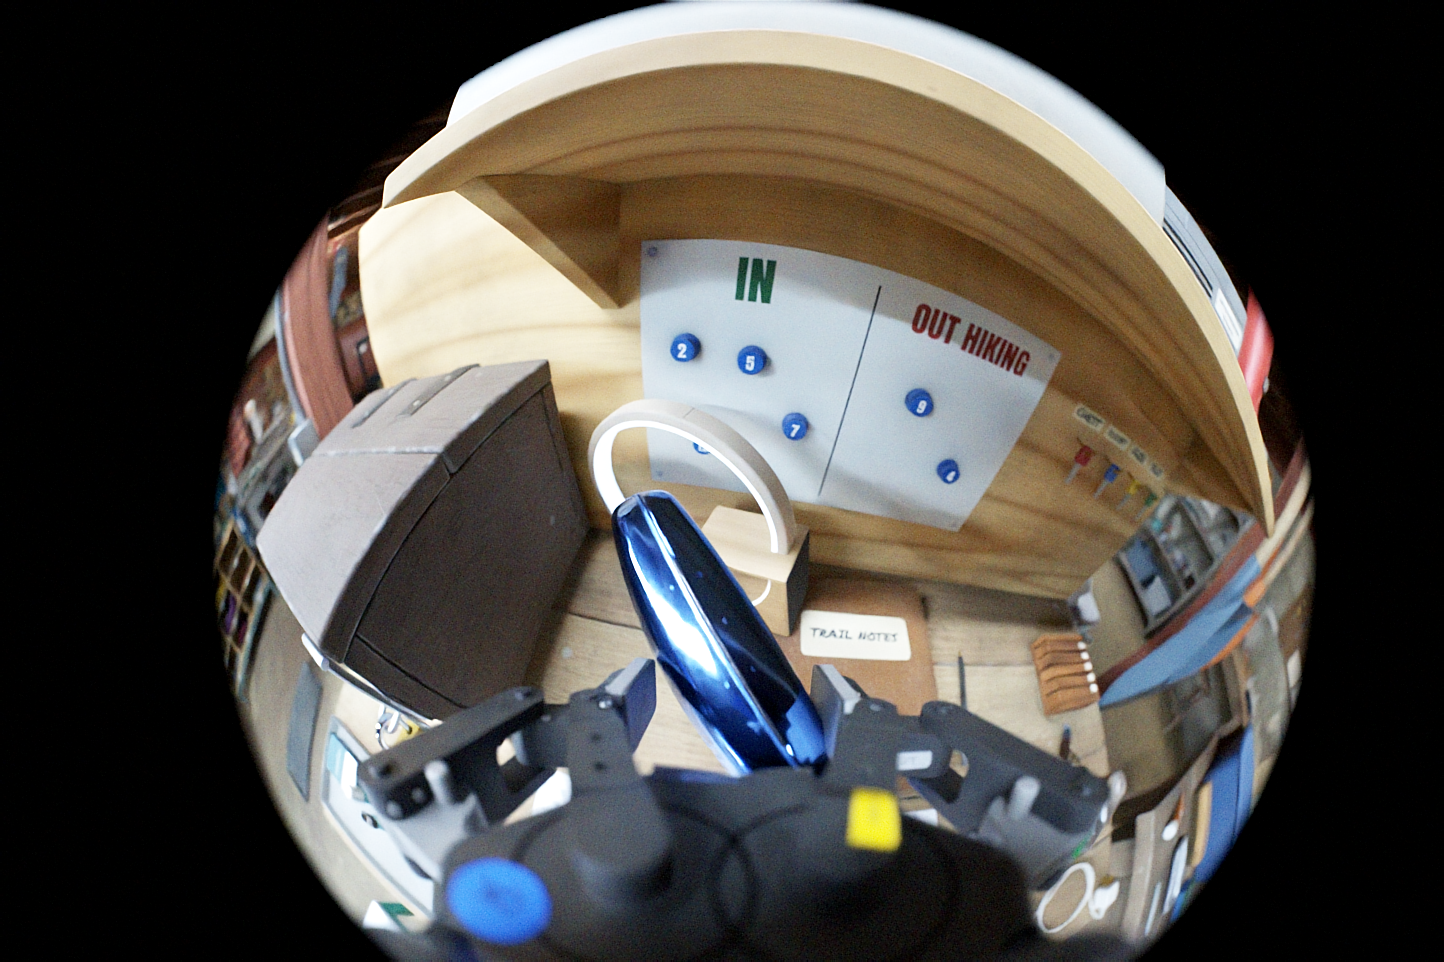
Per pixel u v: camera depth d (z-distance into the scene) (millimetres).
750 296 208
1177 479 216
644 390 274
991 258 151
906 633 373
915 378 244
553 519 292
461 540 169
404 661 115
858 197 140
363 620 85
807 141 63
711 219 162
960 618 414
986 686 352
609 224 148
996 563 410
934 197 92
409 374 227
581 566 389
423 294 156
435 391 181
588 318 220
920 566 430
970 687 350
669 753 276
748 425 298
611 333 233
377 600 96
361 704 186
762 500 253
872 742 56
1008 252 132
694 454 327
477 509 182
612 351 246
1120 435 223
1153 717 980
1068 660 343
